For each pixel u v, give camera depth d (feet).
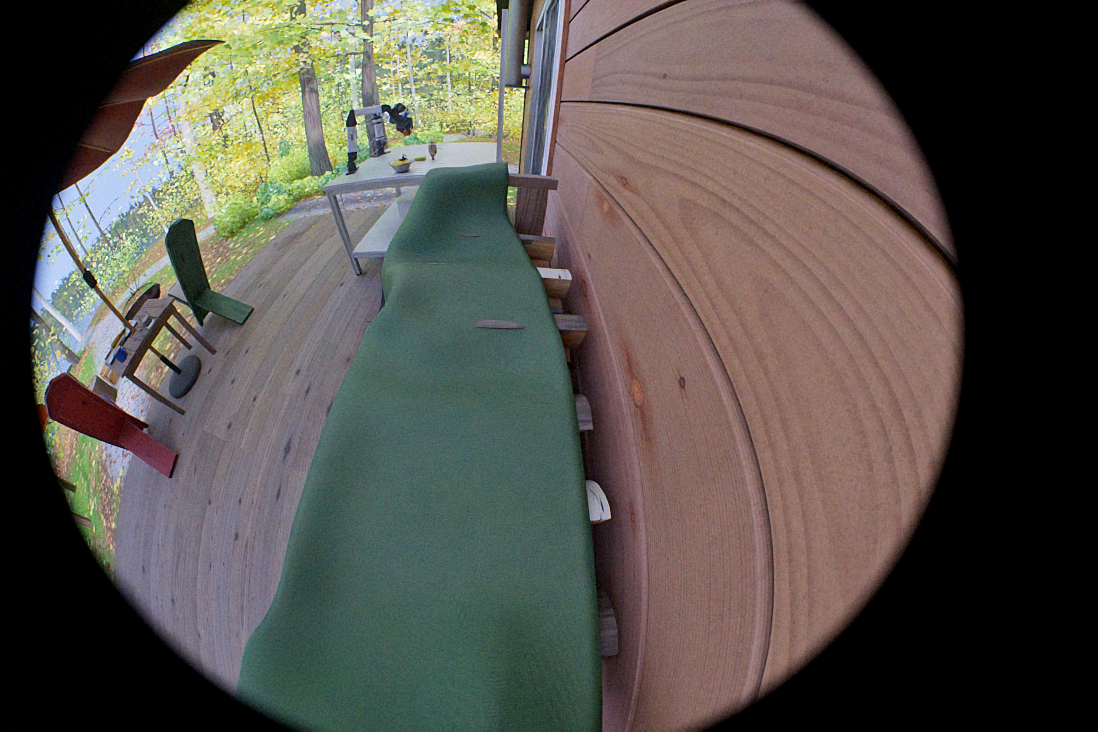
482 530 0.843
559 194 2.806
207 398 3.527
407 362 1.420
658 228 0.918
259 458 3.039
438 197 2.218
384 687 0.233
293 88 9.609
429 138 13.348
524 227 2.707
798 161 0.252
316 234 7.814
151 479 1.902
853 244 0.176
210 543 1.747
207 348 4.038
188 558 1.314
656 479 0.805
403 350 1.455
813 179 0.227
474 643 0.449
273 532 2.310
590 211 1.767
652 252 1.001
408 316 1.554
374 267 6.361
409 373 1.384
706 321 0.664
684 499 0.619
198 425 3.096
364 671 0.276
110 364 1.580
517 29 4.658
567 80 2.004
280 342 4.655
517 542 0.809
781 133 0.258
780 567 0.193
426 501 0.928
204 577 1.239
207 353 4.267
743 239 0.487
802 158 0.241
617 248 1.340
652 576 0.604
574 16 1.312
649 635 0.425
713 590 0.329
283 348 4.562
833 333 0.244
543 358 1.462
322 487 0.860
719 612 0.259
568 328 1.592
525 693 0.262
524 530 0.846
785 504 0.268
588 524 0.856
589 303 1.819
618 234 1.317
